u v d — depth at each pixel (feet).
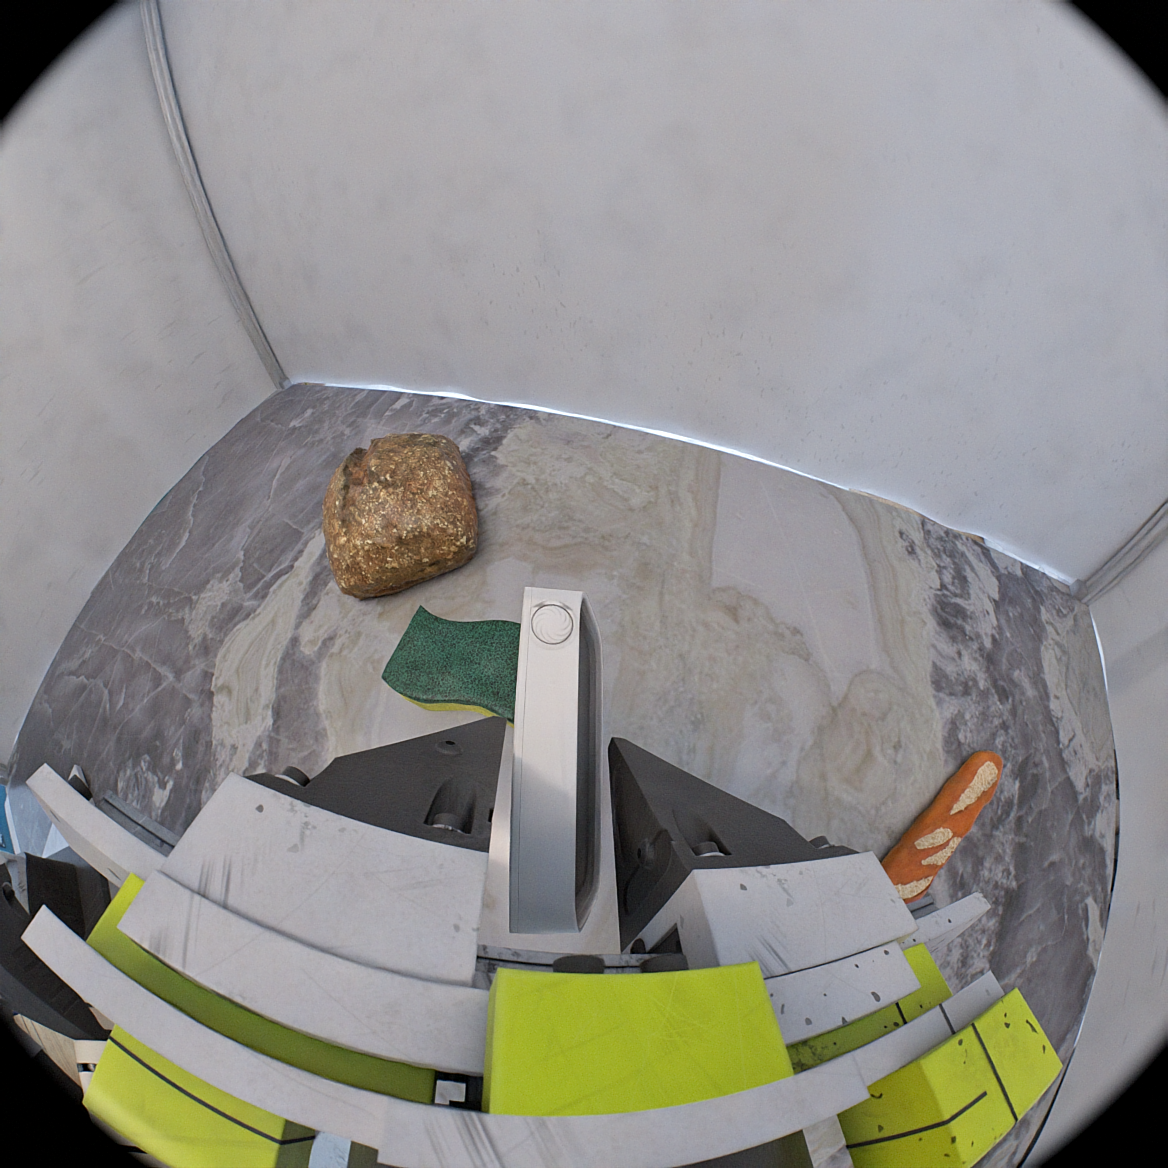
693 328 1.100
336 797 0.169
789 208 0.702
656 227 0.885
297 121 0.711
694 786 0.298
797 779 0.779
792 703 0.881
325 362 1.823
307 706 0.914
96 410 1.016
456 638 0.930
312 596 1.118
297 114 0.683
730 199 0.747
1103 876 0.390
